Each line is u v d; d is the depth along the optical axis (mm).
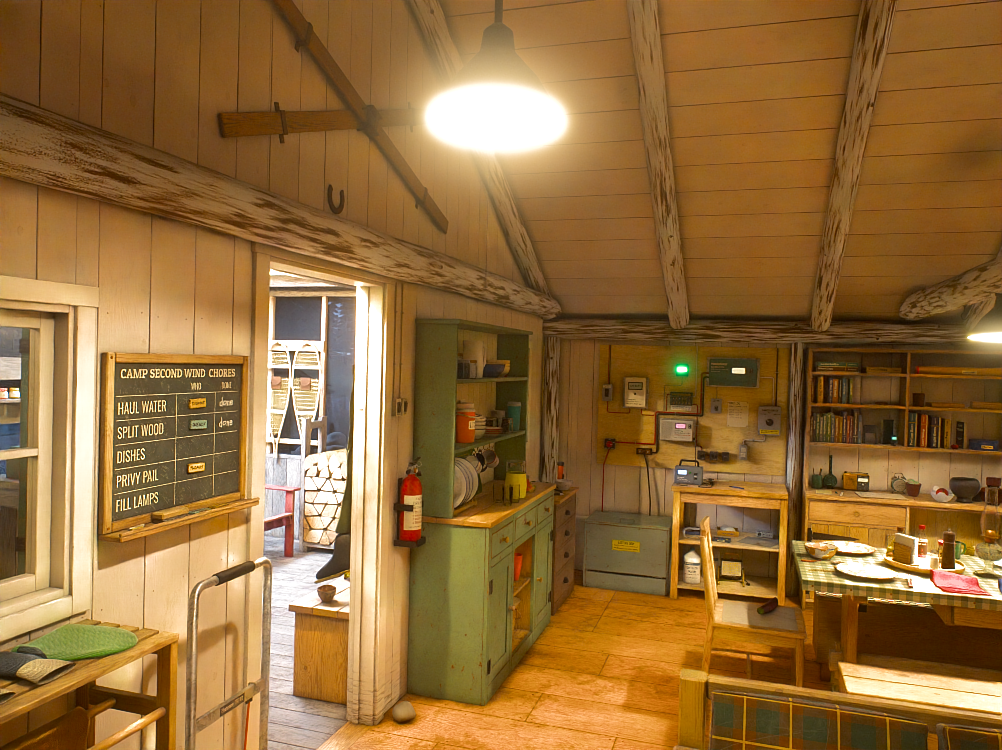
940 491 5115
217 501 2375
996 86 3630
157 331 2143
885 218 4566
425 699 3764
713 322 5776
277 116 2619
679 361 5943
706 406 5885
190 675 2022
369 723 3482
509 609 4042
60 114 1726
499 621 3916
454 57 3866
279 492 7043
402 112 3546
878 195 4404
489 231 4833
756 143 4199
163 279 2159
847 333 5478
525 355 4963
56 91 1809
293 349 6962
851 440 5406
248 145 2503
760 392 5767
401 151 3591
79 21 1865
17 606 1753
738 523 5838
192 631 2021
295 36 2738
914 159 4118
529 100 1459
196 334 2294
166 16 2139
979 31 3394
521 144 4505
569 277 5686
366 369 3465
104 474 1955
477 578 3713
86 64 1888
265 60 2576
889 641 4017
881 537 5179
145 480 2100
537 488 4724
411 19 3650
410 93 3664
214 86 2337
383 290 3457
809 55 3645
